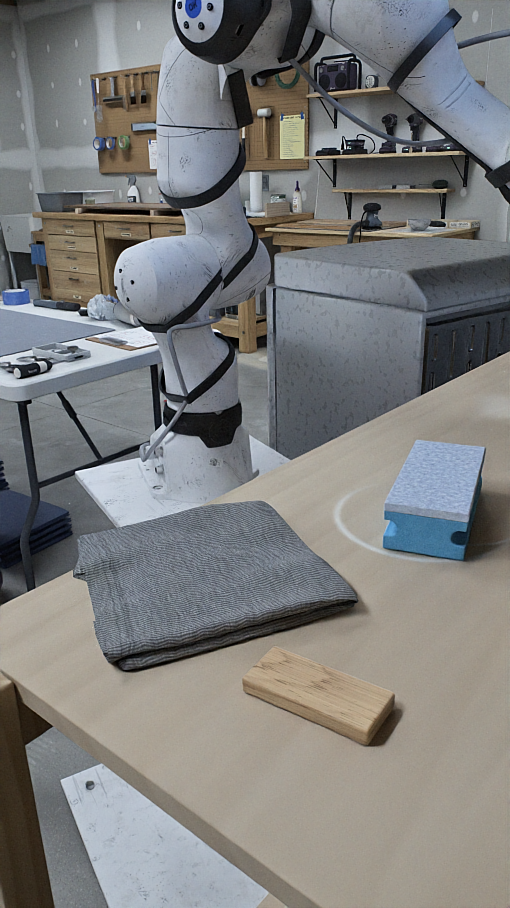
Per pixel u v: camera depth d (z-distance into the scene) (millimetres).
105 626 518
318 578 557
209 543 626
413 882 340
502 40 4002
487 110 786
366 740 418
